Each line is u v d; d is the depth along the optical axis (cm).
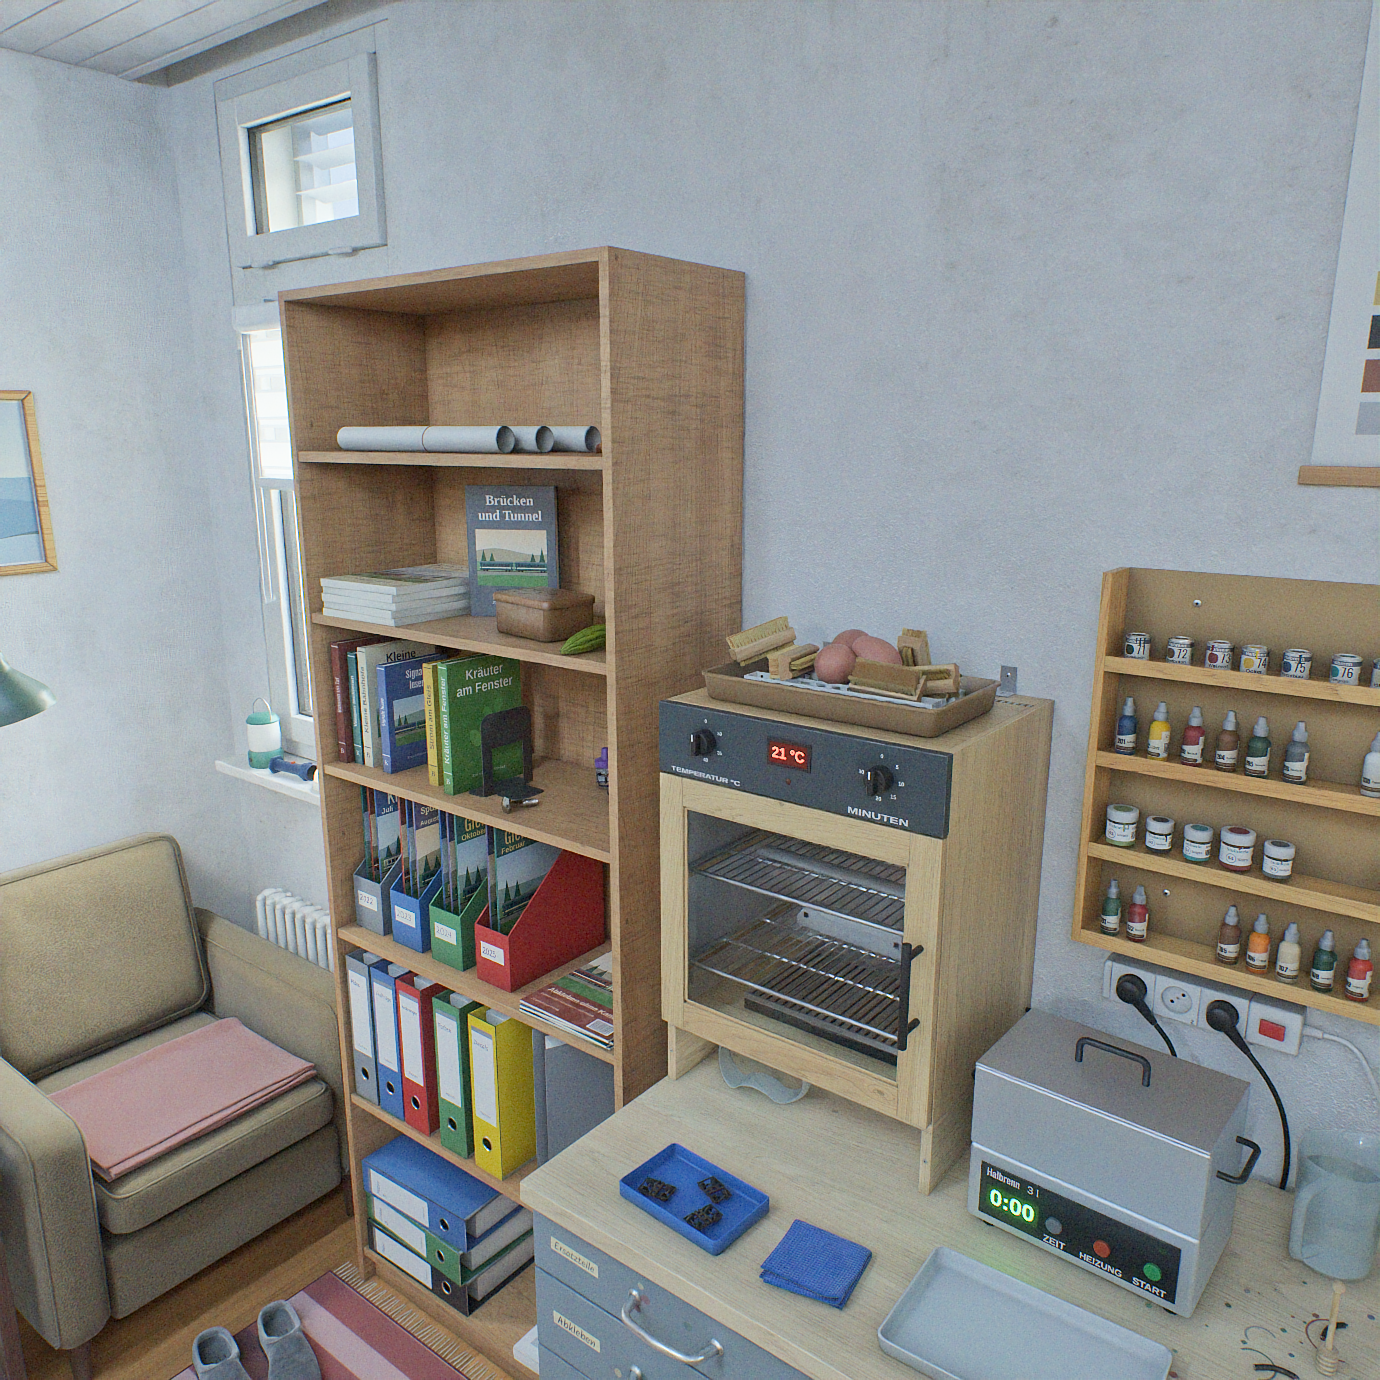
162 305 268.1
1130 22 132.9
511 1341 214.3
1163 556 141.8
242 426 268.7
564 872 202.9
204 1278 242.2
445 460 175.2
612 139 183.9
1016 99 142.7
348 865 221.6
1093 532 146.8
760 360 173.9
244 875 307.8
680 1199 141.4
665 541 165.0
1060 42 138.2
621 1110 160.5
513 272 159.1
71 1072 244.3
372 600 194.7
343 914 222.4
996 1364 116.4
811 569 175.2
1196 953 144.4
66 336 252.0
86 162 250.2
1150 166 134.5
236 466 273.6
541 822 181.6
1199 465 137.2
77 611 262.5
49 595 257.0
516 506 197.1
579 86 186.1
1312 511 130.5
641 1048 178.5
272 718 270.1
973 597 159.0
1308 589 131.7
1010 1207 132.8
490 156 201.7
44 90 241.5
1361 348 124.2
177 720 286.0
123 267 259.7
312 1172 244.4
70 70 245.0
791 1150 151.5
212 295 266.3
